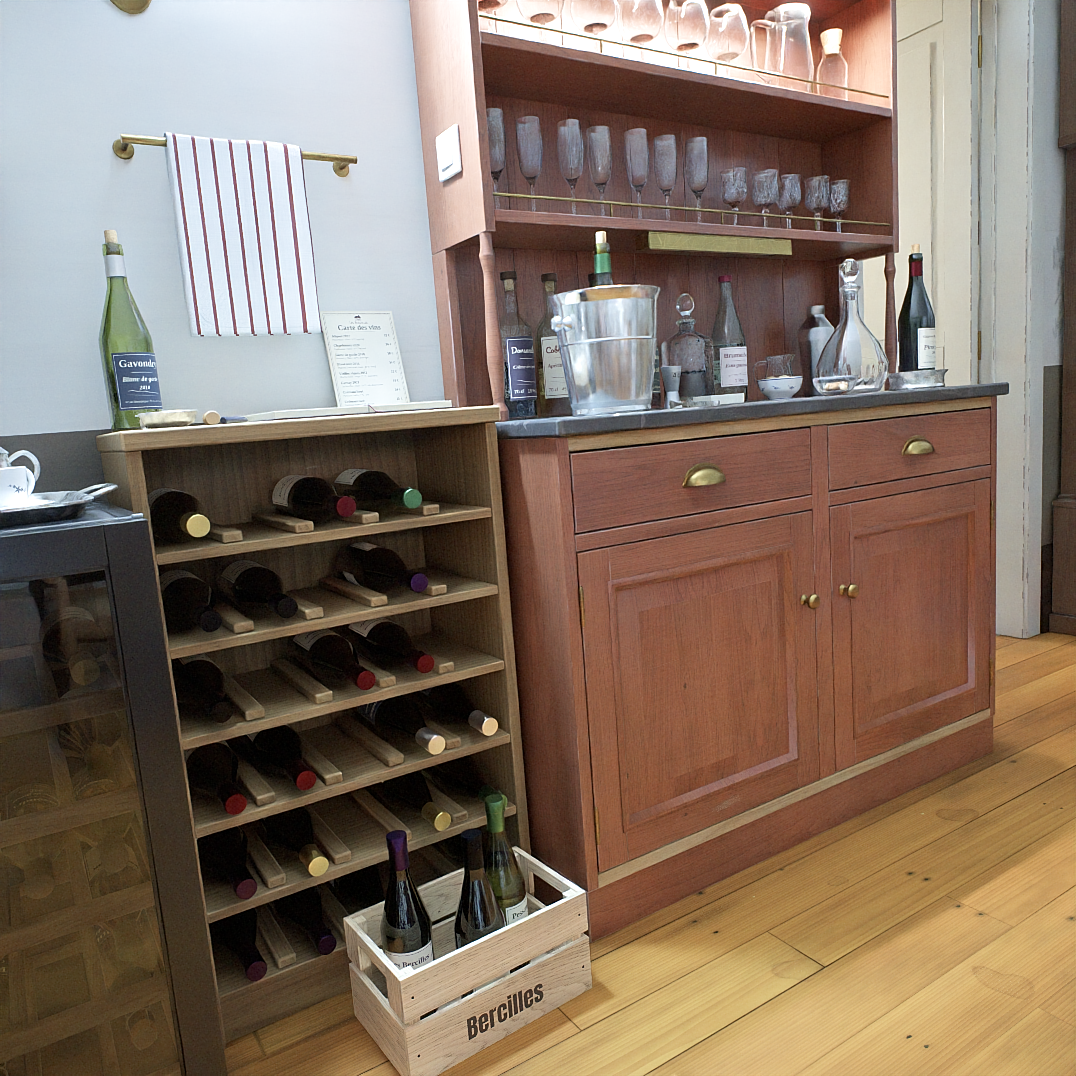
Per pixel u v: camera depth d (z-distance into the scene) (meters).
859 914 1.533
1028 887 1.575
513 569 1.548
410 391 1.741
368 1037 1.319
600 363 1.494
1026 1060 1.177
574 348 1.511
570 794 1.491
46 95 1.367
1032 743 2.190
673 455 1.506
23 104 1.352
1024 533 3.012
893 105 2.083
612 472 1.438
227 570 1.459
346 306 1.656
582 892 1.366
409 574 1.397
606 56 1.635
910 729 1.953
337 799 1.653
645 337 1.502
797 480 1.681
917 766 1.986
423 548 1.754
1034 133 2.812
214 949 1.433
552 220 1.602
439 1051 1.230
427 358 1.755
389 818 1.520
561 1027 1.309
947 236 3.044
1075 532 3.014
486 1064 1.246
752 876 1.681
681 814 1.592
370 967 1.352
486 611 1.559
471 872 1.470
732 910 1.574
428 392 1.763
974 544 2.020
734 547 1.605
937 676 1.993
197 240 1.441
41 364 1.395
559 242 1.777
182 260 1.430
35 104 1.360
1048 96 2.864
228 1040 1.331
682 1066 1.214
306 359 1.623
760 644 1.667
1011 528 3.042
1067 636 3.056
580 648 1.434
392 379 1.679
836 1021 1.277
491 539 1.504
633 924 1.555
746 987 1.366
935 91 3.020
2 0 1.326
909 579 1.903
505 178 1.777
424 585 1.394
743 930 1.513
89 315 1.425
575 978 1.370
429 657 1.417
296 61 1.567
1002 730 2.285
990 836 1.761
